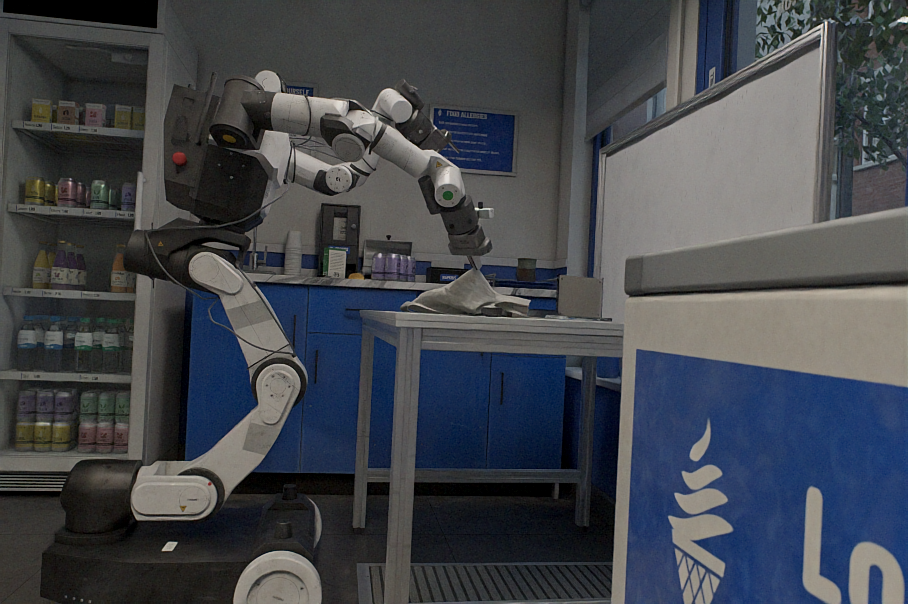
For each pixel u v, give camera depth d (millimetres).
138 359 2701
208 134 1743
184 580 1651
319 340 2877
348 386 2895
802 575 517
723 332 641
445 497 2990
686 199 2048
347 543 2346
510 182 3571
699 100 1960
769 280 576
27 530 2321
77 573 1653
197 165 1777
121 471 1792
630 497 822
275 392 1811
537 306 3016
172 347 3106
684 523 693
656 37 2637
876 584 447
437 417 2951
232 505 2720
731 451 617
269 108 1628
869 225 468
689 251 711
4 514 2475
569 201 3423
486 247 1818
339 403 2890
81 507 1753
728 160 1841
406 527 1316
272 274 3063
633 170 2412
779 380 555
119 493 1766
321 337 2879
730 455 619
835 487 487
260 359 1850
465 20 3535
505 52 3566
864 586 457
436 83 3513
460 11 3531
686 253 717
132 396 2697
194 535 1841
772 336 568
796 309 539
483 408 2981
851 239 484
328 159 3433
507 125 3563
